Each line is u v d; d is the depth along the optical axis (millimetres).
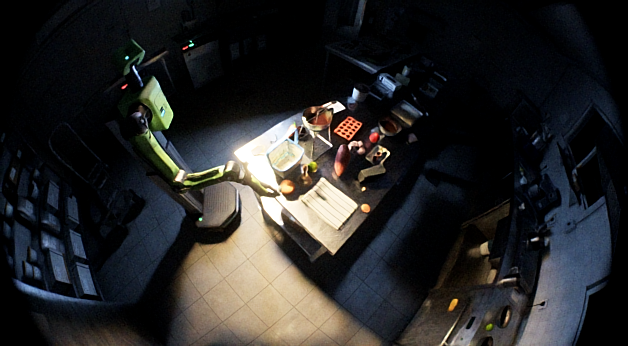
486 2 1484
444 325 918
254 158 1085
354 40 2079
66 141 1362
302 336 1279
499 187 1576
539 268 725
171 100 2590
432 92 1736
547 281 541
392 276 1613
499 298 700
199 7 2049
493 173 1868
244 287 1459
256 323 1301
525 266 735
